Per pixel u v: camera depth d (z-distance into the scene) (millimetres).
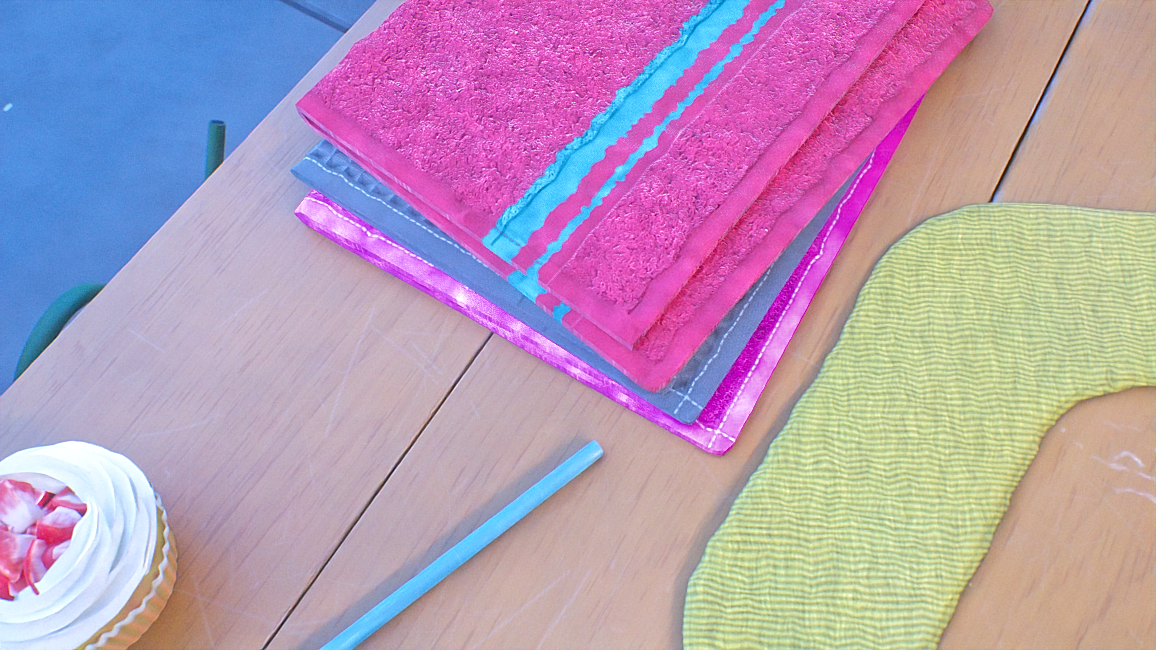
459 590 334
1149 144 420
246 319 381
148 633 327
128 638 317
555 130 394
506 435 359
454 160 389
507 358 374
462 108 399
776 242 375
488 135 393
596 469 353
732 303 363
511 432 360
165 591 326
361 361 373
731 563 333
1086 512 346
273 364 373
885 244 397
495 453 356
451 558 333
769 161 387
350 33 450
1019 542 341
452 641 326
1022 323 376
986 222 398
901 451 352
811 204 383
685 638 323
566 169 385
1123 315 379
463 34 418
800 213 381
